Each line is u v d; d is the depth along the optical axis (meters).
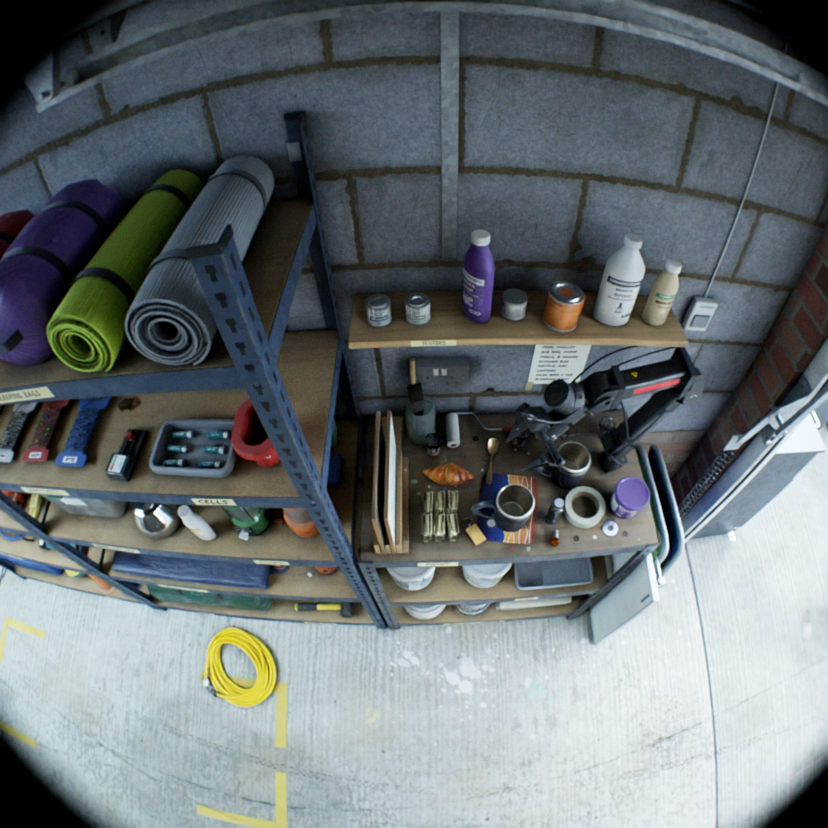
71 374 0.565
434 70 0.626
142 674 1.669
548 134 0.722
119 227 0.587
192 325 0.503
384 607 1.535
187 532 1.179
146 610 1.863
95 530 1.168
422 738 1.579
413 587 1.372
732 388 1.319
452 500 1.182
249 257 0.699
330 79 0.631
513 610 1.807
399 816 1.365
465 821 1.345
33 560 1.459
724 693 1.560
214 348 0.577
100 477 0.870
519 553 1.144
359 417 1.374
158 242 0.621
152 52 0.381
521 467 1.290
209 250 0.412
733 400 1.336
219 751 1.494
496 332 0.948
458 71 0.626
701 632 1.756
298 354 1.062
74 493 0.868
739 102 0.596
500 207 0.858
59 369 0.573
